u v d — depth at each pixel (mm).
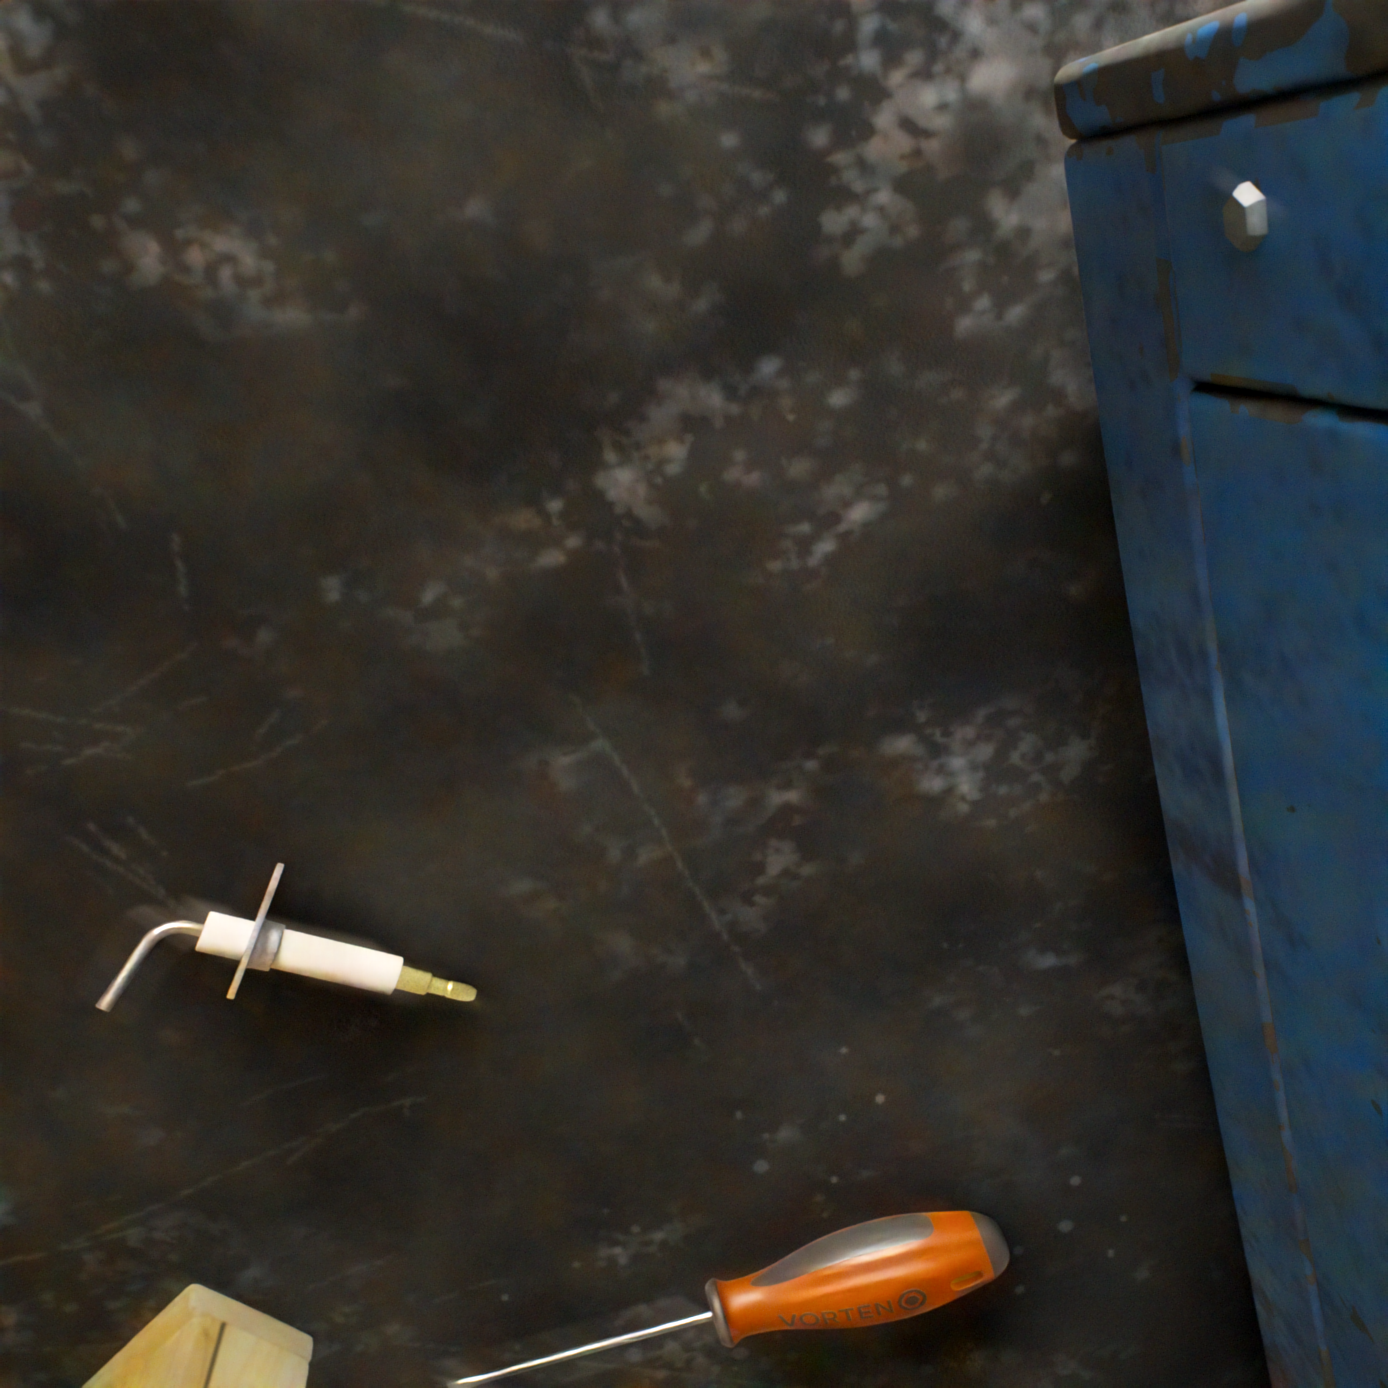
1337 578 200
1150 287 227
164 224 256
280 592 286
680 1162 362
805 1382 400
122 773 299
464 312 268
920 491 293
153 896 312
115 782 300
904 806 325
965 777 323
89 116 248
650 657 302
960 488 294
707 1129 358
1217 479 226
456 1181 356
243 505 278
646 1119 355
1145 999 357
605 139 259
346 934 322
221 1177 346
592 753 310
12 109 247
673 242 267
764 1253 378
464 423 276
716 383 279
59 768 297
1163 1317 405
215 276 261
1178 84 201
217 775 302
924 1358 401
